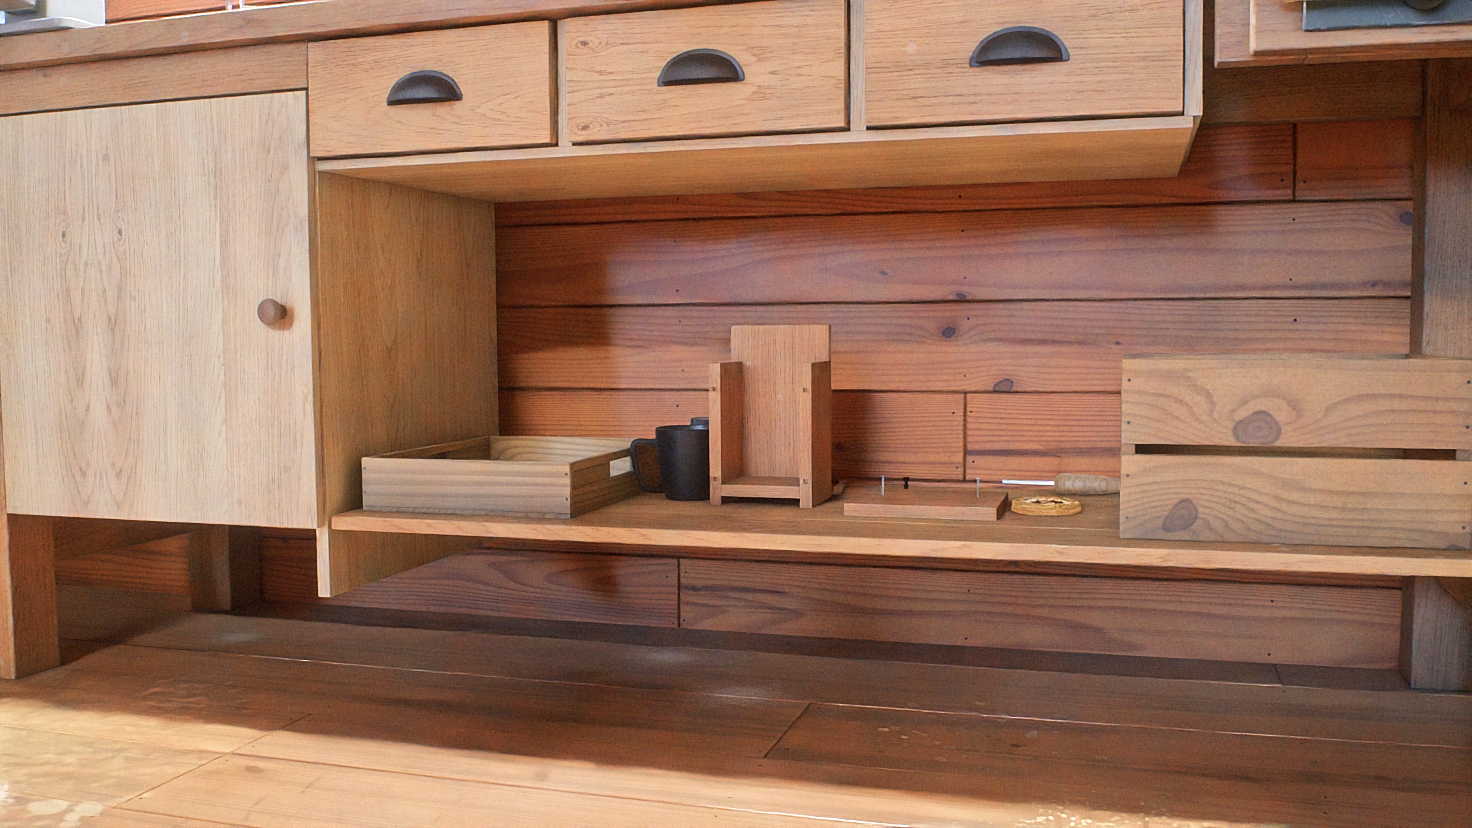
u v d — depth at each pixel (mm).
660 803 1369
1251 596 1902
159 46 1662
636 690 1799
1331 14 1208
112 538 2066
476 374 2077
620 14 1504
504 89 1554
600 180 1820
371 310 1786
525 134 1550
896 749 1538
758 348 1837
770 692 1783
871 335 2043
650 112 1502
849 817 1325
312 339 1660
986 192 1975
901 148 1511
